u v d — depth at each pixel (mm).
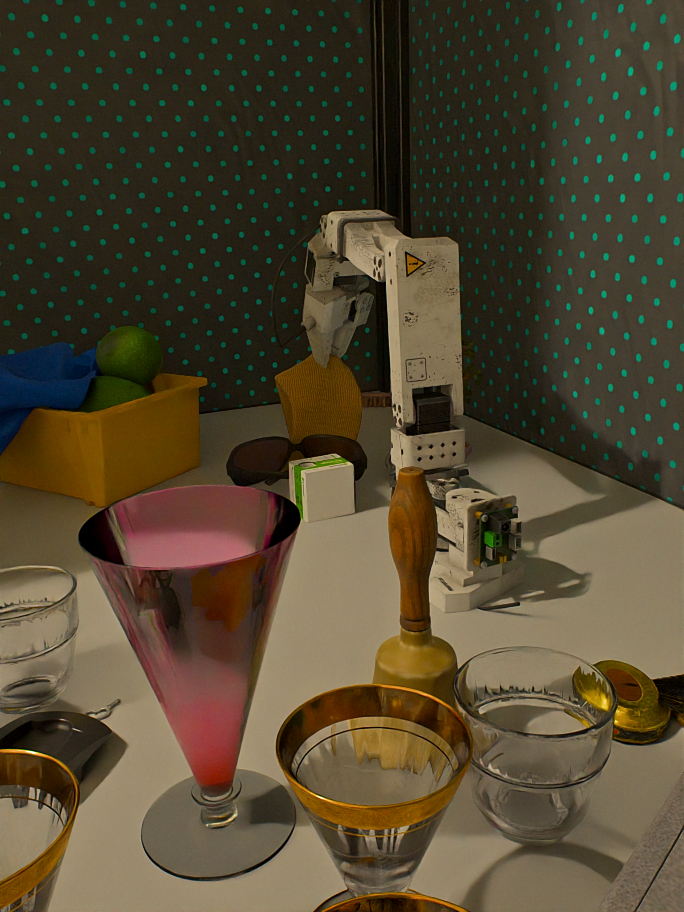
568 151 864
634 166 781
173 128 1078
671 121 733
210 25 1063
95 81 1029
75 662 564
